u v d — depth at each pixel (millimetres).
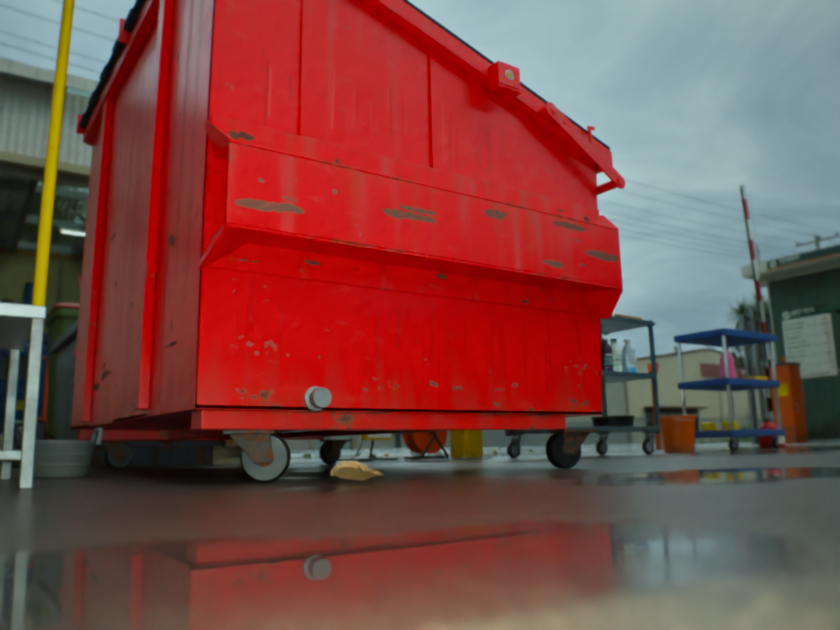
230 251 1690
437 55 2193
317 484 1580
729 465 2173
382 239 1822
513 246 2078
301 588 398
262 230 1638
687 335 5438
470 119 2226
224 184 1721
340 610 342
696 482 1334
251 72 1819
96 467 3440
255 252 1738
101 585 408
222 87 1766
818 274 9985
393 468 2725
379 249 1812
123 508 963
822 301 9897
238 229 1616
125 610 343
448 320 2044
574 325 2333
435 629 303
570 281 2194
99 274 2768
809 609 315
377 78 2046
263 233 1650
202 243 1671
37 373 1553
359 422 1838
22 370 10019
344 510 903
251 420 1677
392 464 3389
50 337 6093
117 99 2839
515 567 455
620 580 401
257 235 1665
